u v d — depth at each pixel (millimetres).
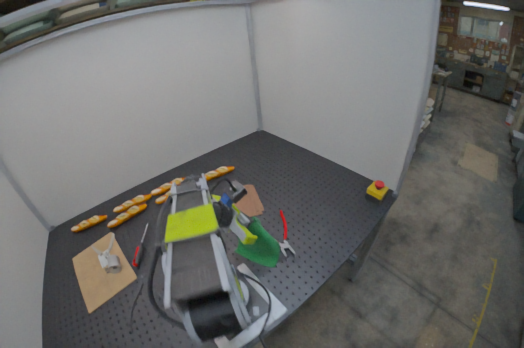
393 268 1231
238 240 680
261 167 1062
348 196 825
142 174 1039
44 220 747
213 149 1267
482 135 2533
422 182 1889
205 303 195
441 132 2725
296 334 997
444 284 1024
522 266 868
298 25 834
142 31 763
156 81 903
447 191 1716
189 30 889
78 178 821
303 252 643
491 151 2140
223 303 194
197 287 167
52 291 516
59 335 392
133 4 1031
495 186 1607
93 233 765
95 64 699
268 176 996
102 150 859
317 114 996
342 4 634
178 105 1023
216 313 187
